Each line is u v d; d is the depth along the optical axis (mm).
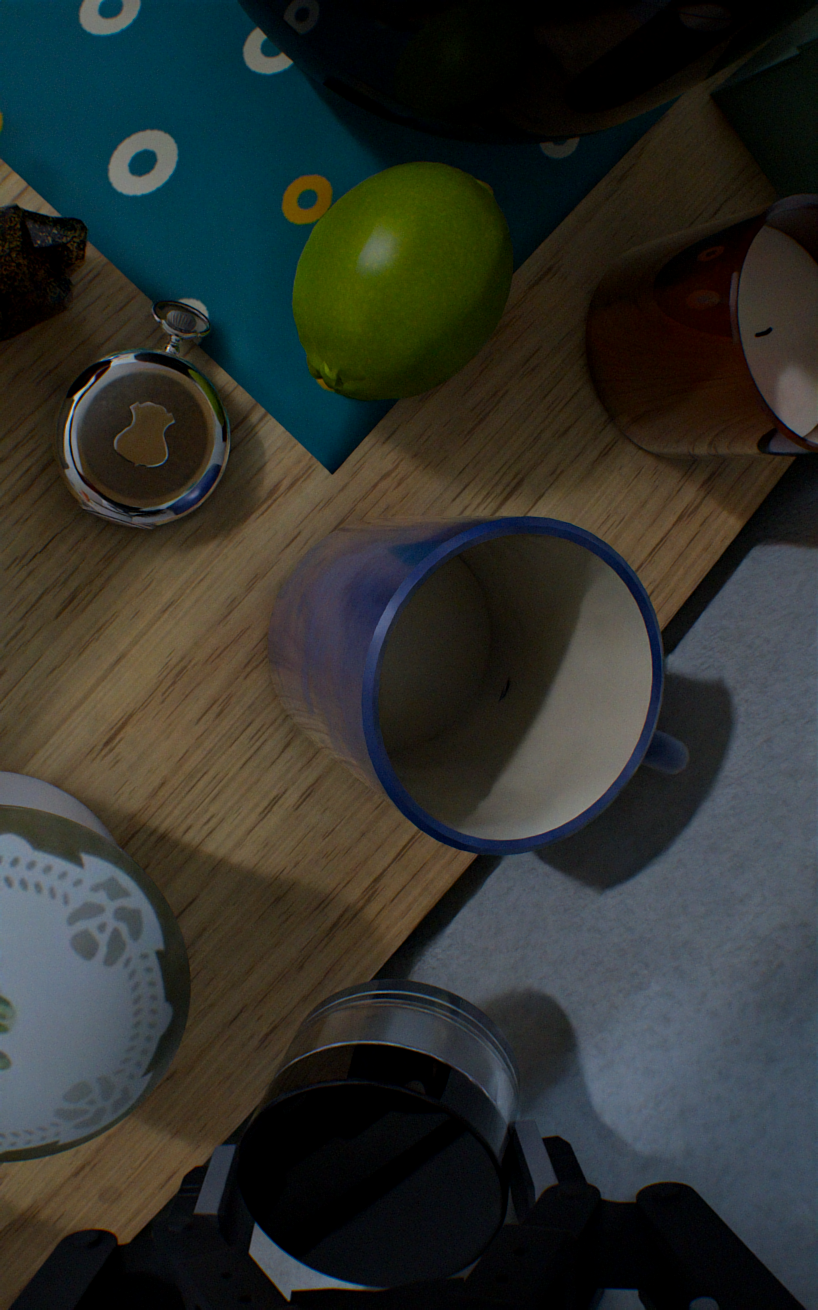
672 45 210
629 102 246
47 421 279
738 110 345
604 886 321
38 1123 229
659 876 307
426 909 345
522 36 210
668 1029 261
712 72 240
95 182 274
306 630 271
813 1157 203
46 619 286
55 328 276
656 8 193
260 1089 330
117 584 293
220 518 302
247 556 307
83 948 227
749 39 217
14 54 259
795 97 321
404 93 247
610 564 247
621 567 247
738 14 198
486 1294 146
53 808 257
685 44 210
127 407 274
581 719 281
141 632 297
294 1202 207
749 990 251
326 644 253
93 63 268
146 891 242
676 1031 259
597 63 218
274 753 318
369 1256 206
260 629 311
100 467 274
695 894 291
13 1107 224
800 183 353
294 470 309
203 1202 195
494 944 338
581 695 285
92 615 291
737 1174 214
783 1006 240
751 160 360
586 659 284
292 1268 285
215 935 318
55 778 292
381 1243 205
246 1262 161
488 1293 146
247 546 306
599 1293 179
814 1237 188
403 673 324
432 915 375
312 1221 207
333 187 301
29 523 281
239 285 295
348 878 333
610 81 229
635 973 285
